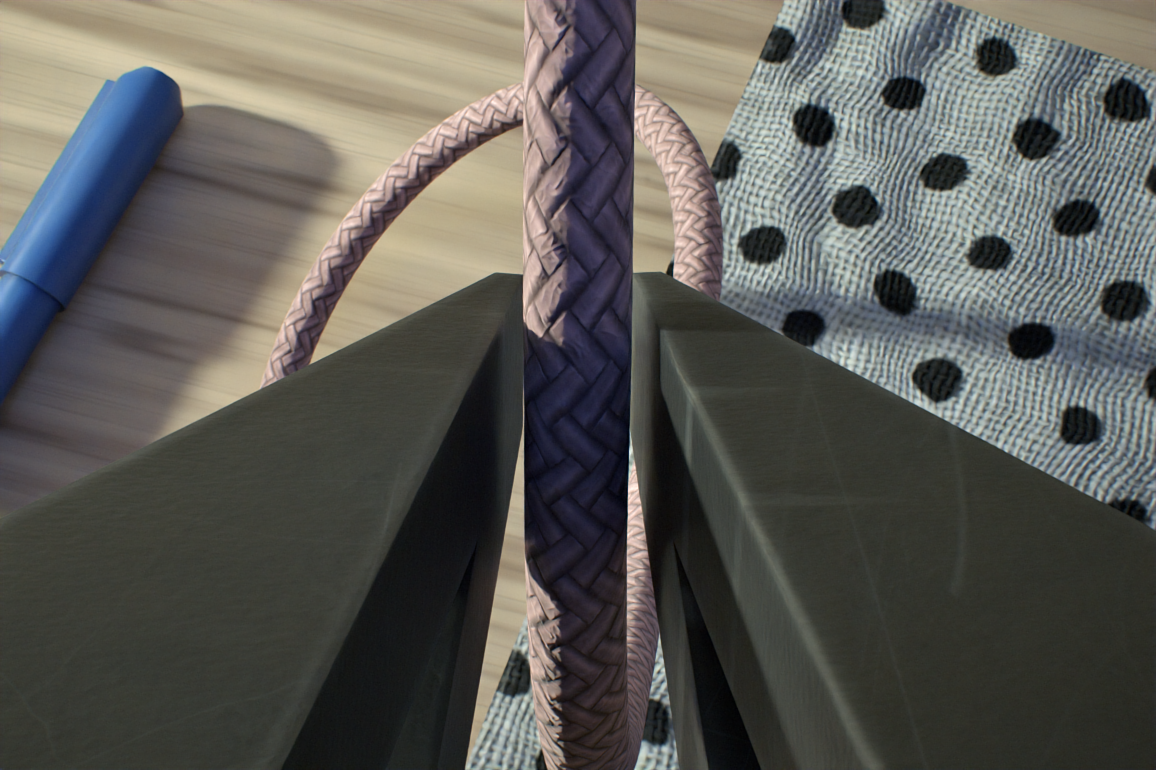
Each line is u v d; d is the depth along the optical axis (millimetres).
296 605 96
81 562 99
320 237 384
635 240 383
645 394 140
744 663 109
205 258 383
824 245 381
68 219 374
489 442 133
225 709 87
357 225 367
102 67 393
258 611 95
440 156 361
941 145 386
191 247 383
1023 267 380
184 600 96
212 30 395
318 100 391
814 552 101
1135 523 103
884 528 104
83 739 84
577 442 136
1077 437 371
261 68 393
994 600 96
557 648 146
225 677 89
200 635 93
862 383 122
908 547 102
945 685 89
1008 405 373
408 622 109
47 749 83
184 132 389
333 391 121
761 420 117
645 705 202
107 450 373
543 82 131
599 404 135
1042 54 391
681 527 128
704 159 314
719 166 385
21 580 97
